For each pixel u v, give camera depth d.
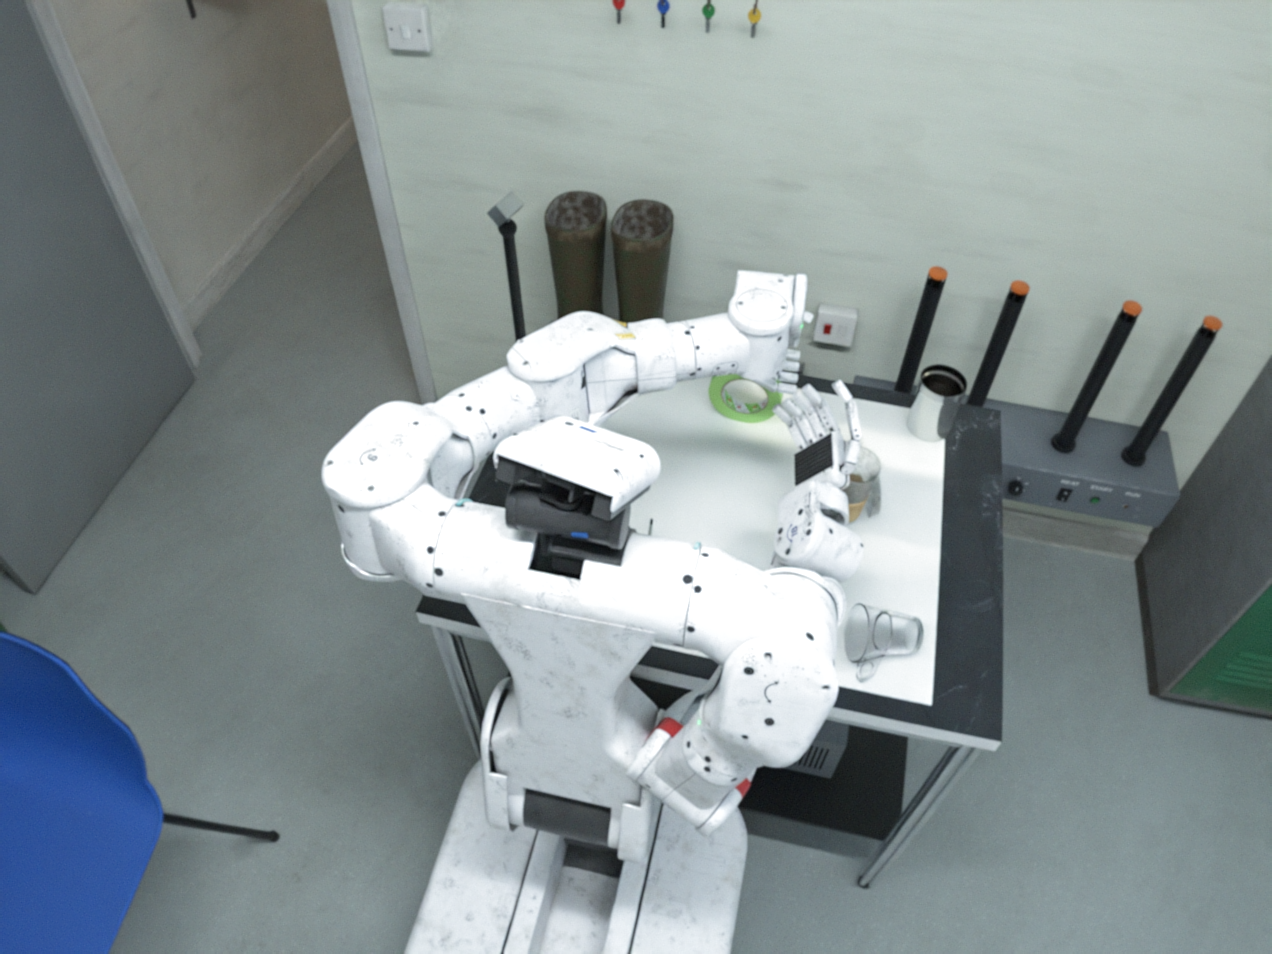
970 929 1.730
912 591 1.334
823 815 1.671
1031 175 1.624
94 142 2.200
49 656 1.251
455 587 0.871
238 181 3.036
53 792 1.466
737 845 1.492
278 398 2.727
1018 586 2.265
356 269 3.142
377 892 1.793
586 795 1.102
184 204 2.787
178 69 2.617
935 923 1.741
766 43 1.571
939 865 1.817
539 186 1.929
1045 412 2.016
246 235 3.130
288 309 3.005
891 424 1.556
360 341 2.892
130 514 2.437
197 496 2.478
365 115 1.878
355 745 2.004
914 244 1.803
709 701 0.933
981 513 1.429
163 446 2.603
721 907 1.425
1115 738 1.988
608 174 1.864
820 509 1.253
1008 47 1.462
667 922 1.411
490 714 1.078
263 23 2.968
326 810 1.905
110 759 1.447
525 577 0.851
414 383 2.763
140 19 2.411
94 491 2.415
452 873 1.463
